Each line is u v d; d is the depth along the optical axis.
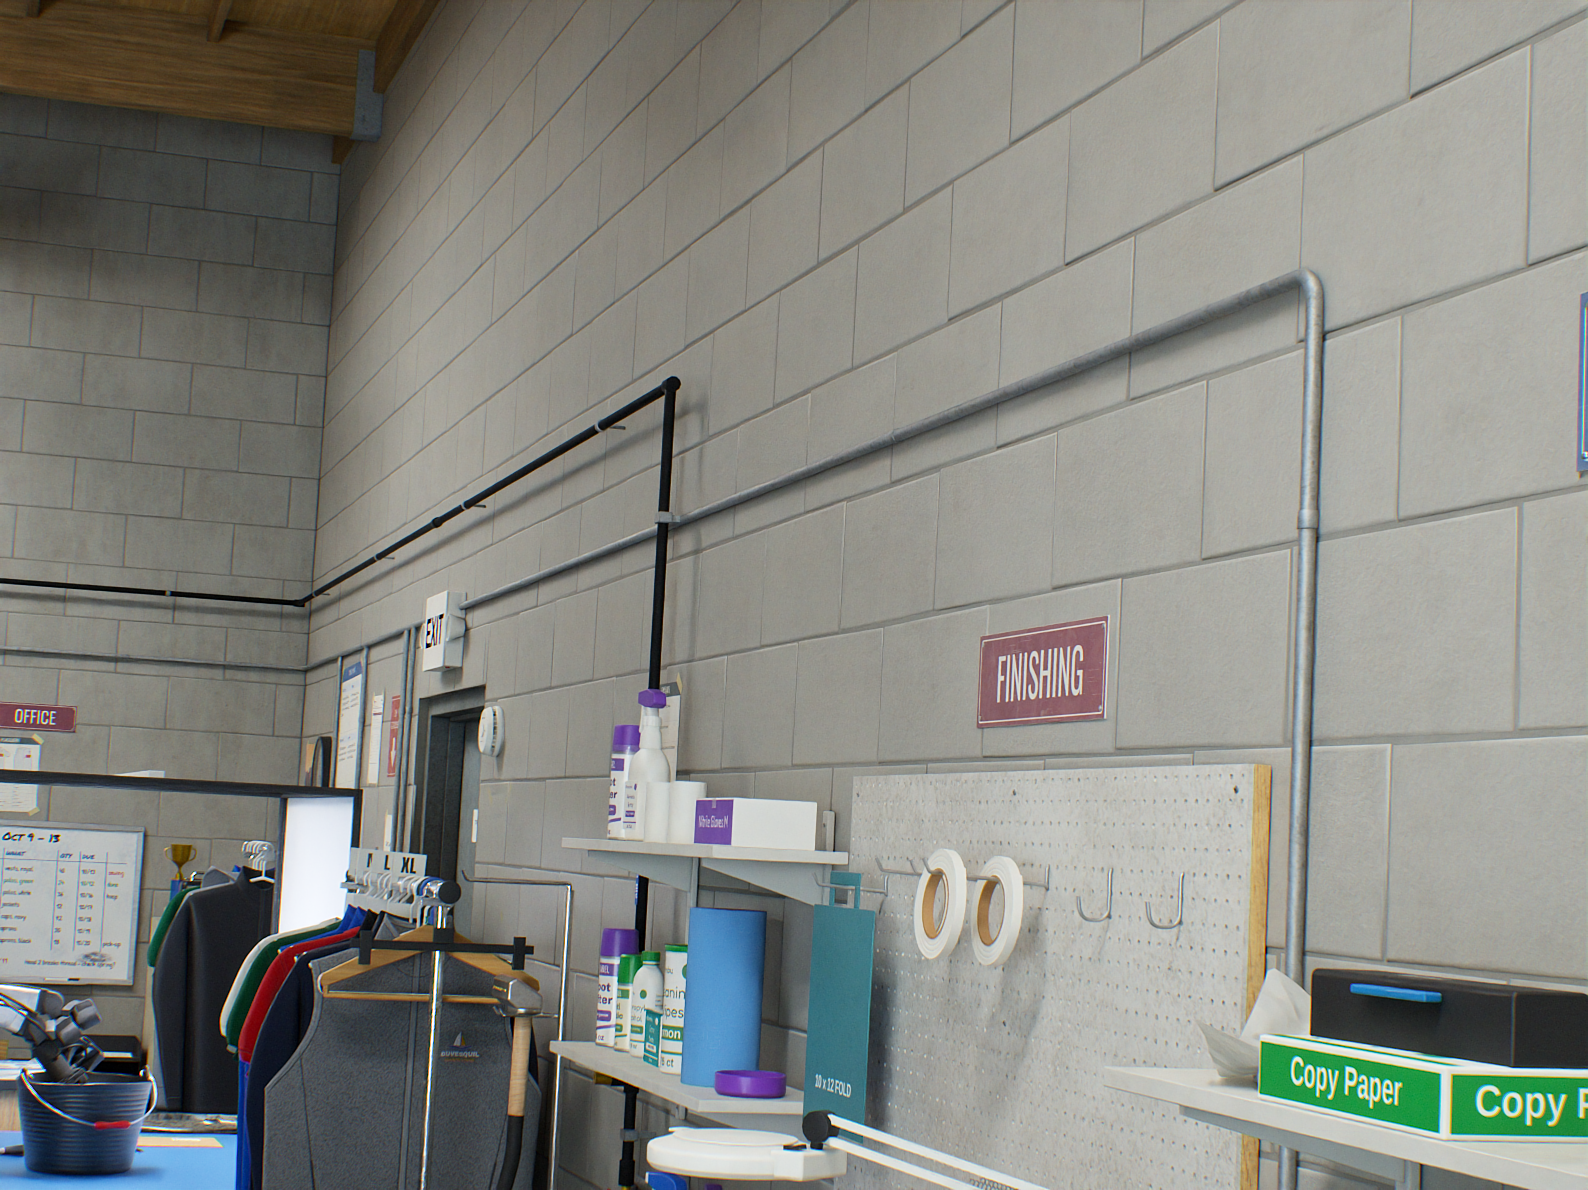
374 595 8.632
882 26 4.018
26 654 9.891
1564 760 2.161
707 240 4.917
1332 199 2.614
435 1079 5.087
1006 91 3.499
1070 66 3.290
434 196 8.080
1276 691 2.647
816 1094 3.635
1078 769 3.030
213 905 8.053
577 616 5.724
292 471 10.246
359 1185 5.274
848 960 3.554
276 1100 5.238
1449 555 2.357
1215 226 2.863
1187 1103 2.209
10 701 9.860
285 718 10.164
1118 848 2.909
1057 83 3.327
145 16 9.132
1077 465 3.172
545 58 6.564
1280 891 2.604
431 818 7.559
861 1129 2.744
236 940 8.067
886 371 3.876
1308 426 2.587
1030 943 3.124
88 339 10.050
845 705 3.937
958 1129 3.297
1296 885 2.543
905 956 3.527
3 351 9.951
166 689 10.037
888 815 3.634
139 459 10.073
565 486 5.940
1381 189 2.522
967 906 3.326
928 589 3.635
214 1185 6.398
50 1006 6.831
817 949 3.684
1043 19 3.389
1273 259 2.727
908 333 3.796
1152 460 2.970
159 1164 6.732
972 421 3.523
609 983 4.598
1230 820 2.659
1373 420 2.504
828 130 4.245
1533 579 2.227
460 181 7.642
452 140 7.841
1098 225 3.167
